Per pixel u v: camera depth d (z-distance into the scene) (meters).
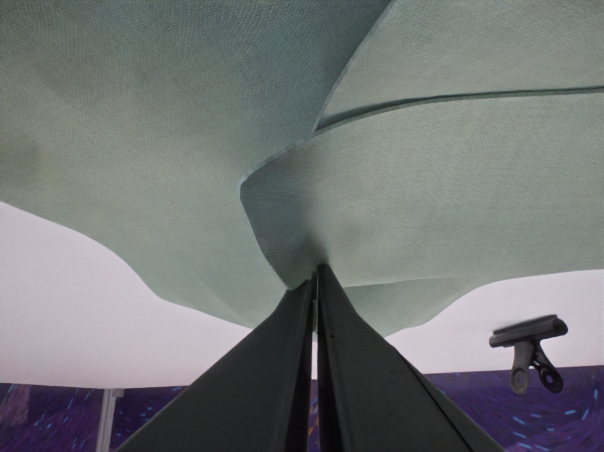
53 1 0.062
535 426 0.763
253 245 0.120
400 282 0.125
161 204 0.120
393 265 0.108
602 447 0.730
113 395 0.934
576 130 0.074
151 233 0.135
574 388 0.773
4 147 0.095
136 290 0.212
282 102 0.084
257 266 0.124
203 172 0.105
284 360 0.064
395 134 0.074
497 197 0.090
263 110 0.086
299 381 0.066
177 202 0.118
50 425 0.786
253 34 0.069
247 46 0.071
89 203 0.121
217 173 0.104
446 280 0.136
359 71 0.057
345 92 0.062
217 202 0.113
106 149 0.097
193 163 0.102
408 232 0.100
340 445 0.051
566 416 0.759
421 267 0.109
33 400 0.755
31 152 0.097
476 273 0.111
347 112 0.068
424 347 0.458
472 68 0.059
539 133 0.075
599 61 0.058
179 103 0.084
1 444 0.684
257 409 0.054
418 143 0.077
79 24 0.066
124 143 0.095
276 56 0.073
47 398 0.786
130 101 0.083
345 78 0.059
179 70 0.076
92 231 0.139
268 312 0.134
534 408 0.774
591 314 0.312
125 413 0.932
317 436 0.832
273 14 0.066
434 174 0.085
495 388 0.799
